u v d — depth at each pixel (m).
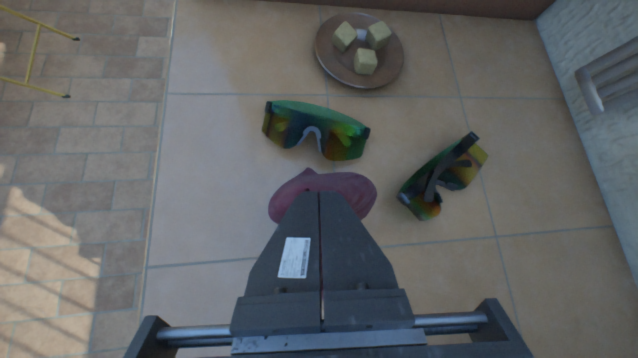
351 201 0.182
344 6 0.347
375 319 0.081
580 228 0.299
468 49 0.355
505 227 0.285
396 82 0.321
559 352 0.254
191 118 0.268
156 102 1.177
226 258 0.234
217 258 0.233
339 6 0.344
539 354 0.250
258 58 0.301
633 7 0.289
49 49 1.173
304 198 0.145
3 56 1.133
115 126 1.118
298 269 0.105
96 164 1.060
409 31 0.349
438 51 0.346
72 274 0.938
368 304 0.086
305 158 0.274
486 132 0.319
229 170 0.258
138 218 1.024
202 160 0.257
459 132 0.313
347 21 0.318
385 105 0.308
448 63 0.342
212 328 0.091
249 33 0.309
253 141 0.271
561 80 0.370
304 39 0.319
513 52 0.367
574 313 0.268
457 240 0.272
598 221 0.305
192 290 0.223
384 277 0.101
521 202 0.297
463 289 0.258
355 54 0.293
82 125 1.098
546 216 0.296
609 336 0.266
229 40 0.302
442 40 0.353
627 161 0.300
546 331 0.258
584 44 0.339
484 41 0.365
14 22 1.186
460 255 0.268
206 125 0.268
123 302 0.936
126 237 0.999
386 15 0.351
